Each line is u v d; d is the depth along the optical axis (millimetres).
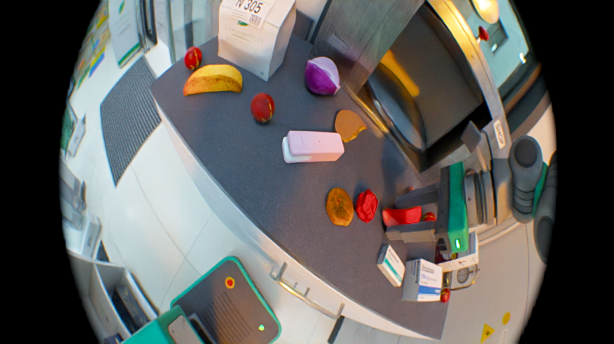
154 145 857
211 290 600
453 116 350
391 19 209
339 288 209
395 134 373
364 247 248
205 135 203
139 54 910
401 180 350
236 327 580
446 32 177
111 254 397
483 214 107
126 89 761
